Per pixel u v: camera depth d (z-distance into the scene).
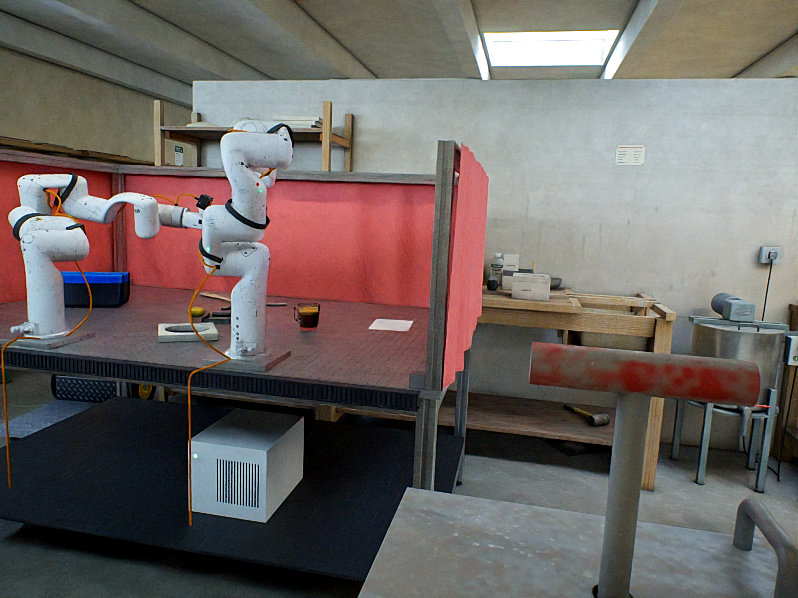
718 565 0.389
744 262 3.081
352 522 1.859
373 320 2.278
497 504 0.458
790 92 2.933
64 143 4.879
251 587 1.882
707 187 3.073
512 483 2.701
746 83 2.970
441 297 1.372
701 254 3.122
